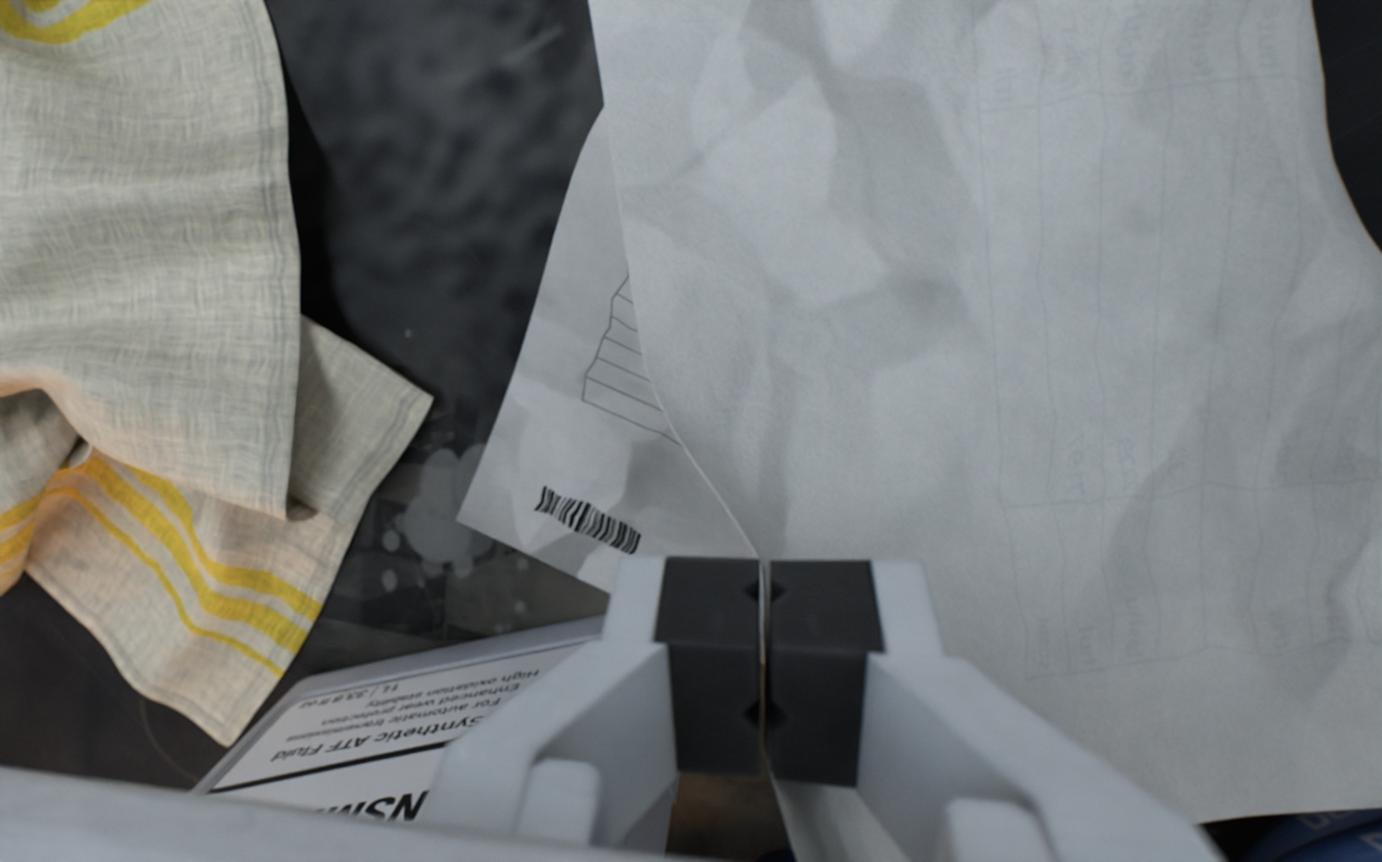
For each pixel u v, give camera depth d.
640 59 0.114
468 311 0.279
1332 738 0.131
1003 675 0.115
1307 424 0.127
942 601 0.114
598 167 0.213
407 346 0.289
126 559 0.359
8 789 0.072
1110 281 0.120
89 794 0.070
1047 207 0.119
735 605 0.087
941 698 0.071
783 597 0.087
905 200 0.117
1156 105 0.120
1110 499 0.121
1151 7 0.119
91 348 0.274
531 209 0.262
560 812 0.068
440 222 0.273
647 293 0.109
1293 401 0.126
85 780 0.073
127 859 0.062
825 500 0.113
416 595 0.318
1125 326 0.120
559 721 0.076
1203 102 0.121
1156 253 0.120
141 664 0.365
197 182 0.261
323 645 0.340
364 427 0.291
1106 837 0.057
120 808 0.068
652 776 0.089
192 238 0.273
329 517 0.318
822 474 0.114
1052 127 0.118
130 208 0.263
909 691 0.073
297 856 0.060
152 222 0.268
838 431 0.115
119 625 0.370
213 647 0.350
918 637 0.078
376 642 0.331
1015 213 0.118
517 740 0.075
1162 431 0.122
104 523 0.357
